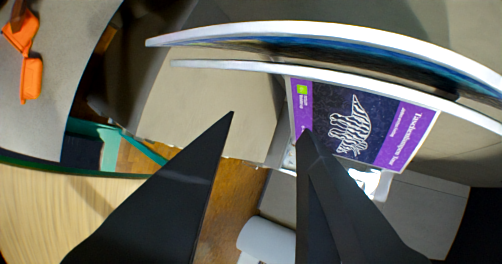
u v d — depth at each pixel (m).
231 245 3.233
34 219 0.156
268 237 3.252
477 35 0.177
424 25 0.293
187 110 0.582
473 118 0.112
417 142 0.680
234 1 0.518
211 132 0.057
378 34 0.117
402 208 2.554
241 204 3.149
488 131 0.424
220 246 2.849
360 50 0.173
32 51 0.139
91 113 0.901
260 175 3.549
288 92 0.923
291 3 0.459
